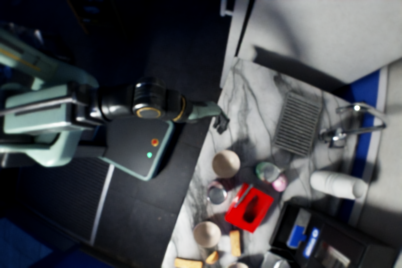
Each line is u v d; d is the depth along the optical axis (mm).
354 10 421
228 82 719
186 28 1669
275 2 526
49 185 1576
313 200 693
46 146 491
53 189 1574
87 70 1647
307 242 558
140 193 1581
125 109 364
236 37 796
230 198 694
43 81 529
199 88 1634
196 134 1611
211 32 1666
